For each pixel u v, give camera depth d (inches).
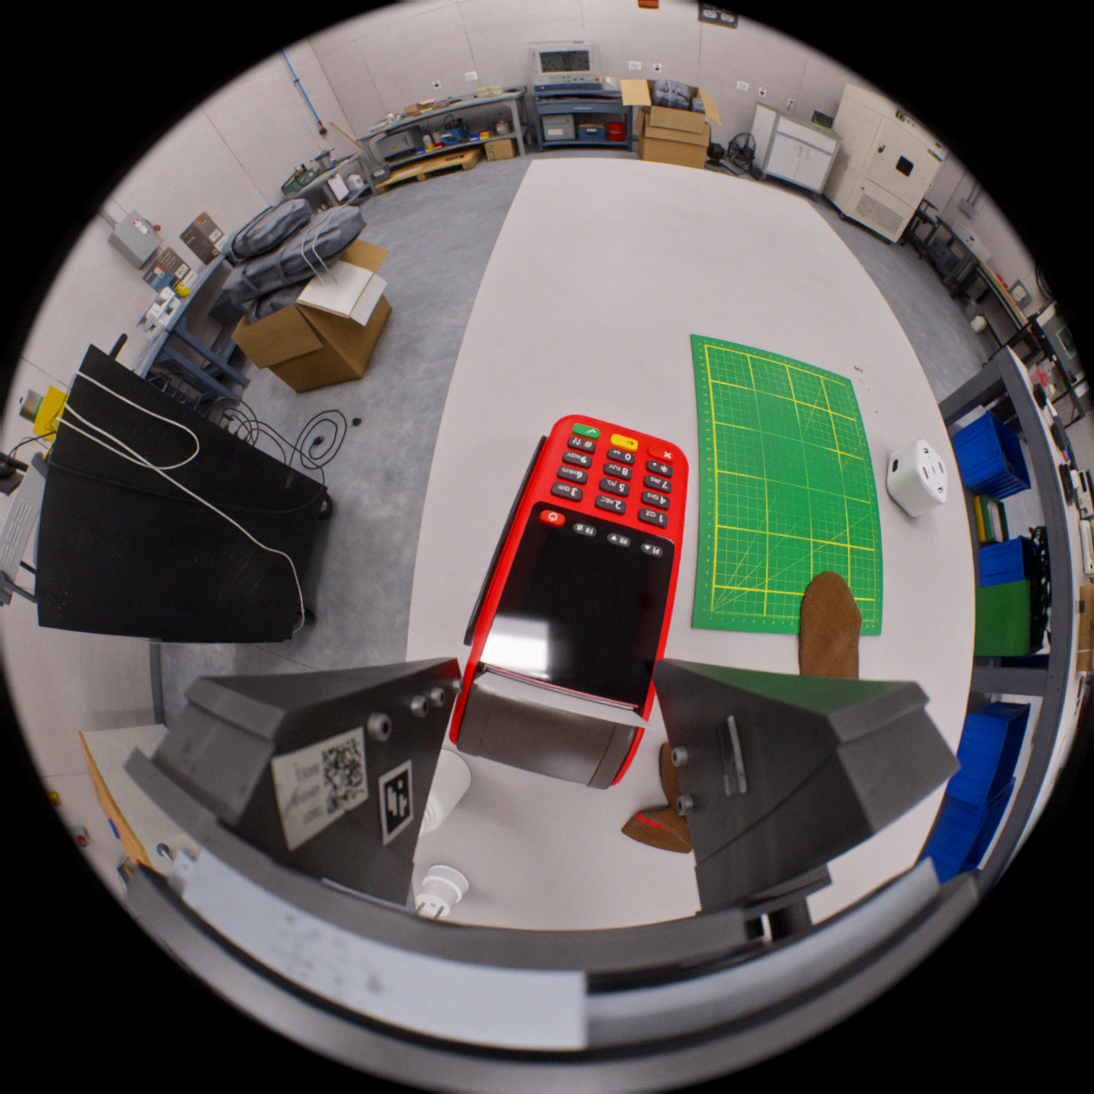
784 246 13.40
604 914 7.86
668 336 12.22
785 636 9.55
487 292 13.75
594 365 12.19
